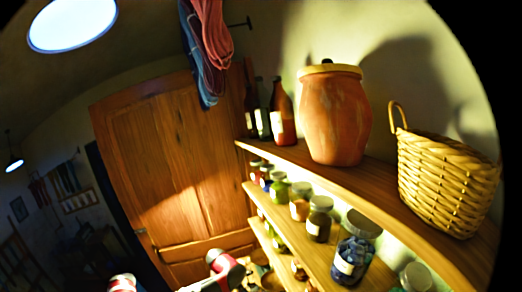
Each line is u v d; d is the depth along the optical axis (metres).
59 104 1.344
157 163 1.021
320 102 0.252
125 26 0.698
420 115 0.147
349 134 0.247
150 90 0.824
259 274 1.137
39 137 1.472
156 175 1.050
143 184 1.056
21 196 1.393
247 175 1.165
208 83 0.330
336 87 0.223
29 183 1.622
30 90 0.607
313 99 0.263
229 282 0.492
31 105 0.827
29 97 0.680
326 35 0.278
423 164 0.096
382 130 0.268
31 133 1.377
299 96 0.555
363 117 0.221
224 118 0.986
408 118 0.182
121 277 0.454
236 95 0.933
